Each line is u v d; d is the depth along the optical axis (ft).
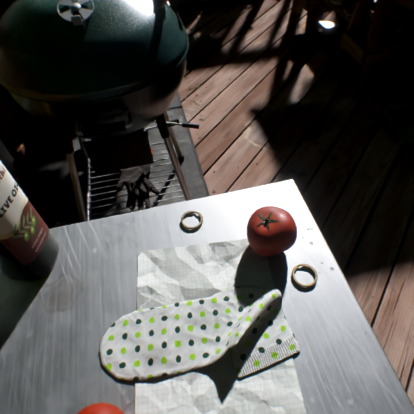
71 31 2.722
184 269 1.423
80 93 2.799
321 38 8.320
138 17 2.915
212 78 7.586
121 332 1.258
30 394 1.146
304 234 1.523
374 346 1.218
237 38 8.738
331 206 5.246
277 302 1.284
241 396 1.125
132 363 1.189
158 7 3.116
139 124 3.389
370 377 1.155
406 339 3.987
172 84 3.283
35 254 1.307
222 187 5.545
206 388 1.142
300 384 1.147
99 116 3.019
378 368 1.172
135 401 1.122
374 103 6.875
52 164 5.954
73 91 2.790
